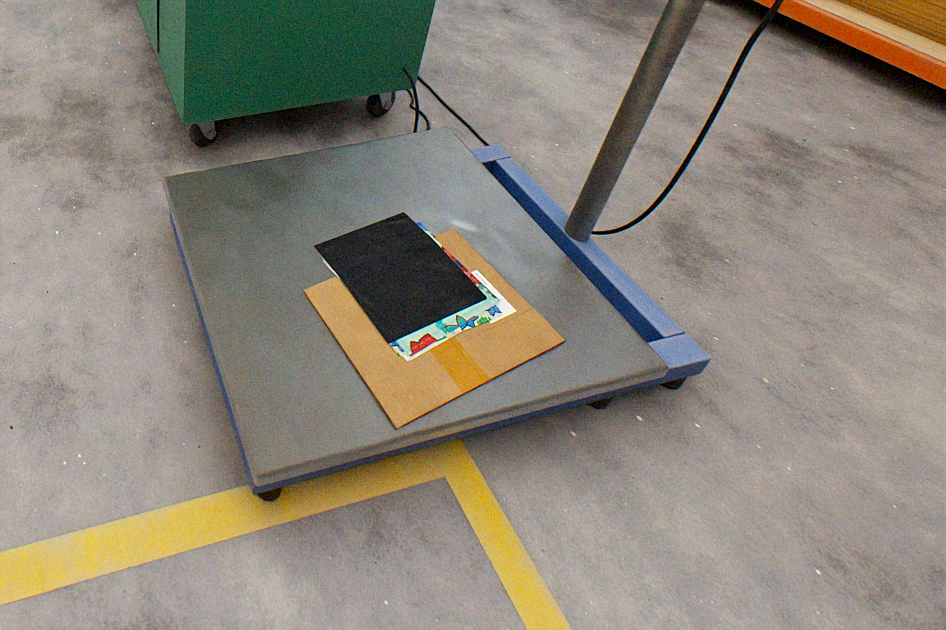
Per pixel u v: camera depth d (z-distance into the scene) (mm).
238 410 807
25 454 877
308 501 825
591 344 876
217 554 779
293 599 742
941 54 1478
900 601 736
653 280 1102
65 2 1967
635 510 816
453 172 1161
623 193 1274
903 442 884
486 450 875
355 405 810
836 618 726
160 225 1222
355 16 1251
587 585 753
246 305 935
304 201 1107
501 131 1438
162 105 1535
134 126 1470
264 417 798
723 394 938
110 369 980
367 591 748
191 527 802
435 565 768
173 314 1059
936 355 989
